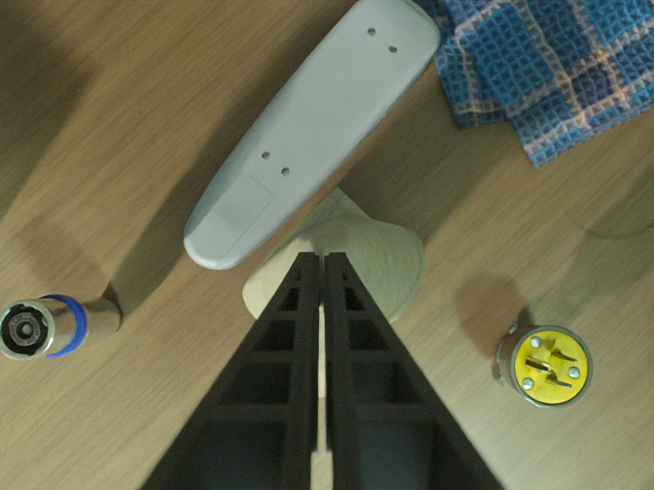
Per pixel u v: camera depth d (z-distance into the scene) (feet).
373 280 0.665
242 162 1.033
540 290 1.092
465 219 1.102
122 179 1.106
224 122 1.115
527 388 0.907
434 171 1.109
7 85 1.120
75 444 1.068
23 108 1.116
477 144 1.113
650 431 1.072
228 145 1.112
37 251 1.095
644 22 1.034
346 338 0.303
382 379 0.287
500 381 1.057
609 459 1.068
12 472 1.063
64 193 1.104
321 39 1.128
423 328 1.086
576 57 1.037
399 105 1.119
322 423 1.072
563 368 0.909
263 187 1.030
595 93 1.047
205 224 1.028
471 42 1.072
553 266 1.095
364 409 0.244
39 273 1.092
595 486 1.064
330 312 0.339
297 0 1.134
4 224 1.099
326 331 0.318
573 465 1.067
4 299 1.088
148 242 1.097
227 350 1.081
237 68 1.123
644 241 1.099
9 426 1.070
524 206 1.104
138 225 1.099
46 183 1.105
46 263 1.093
